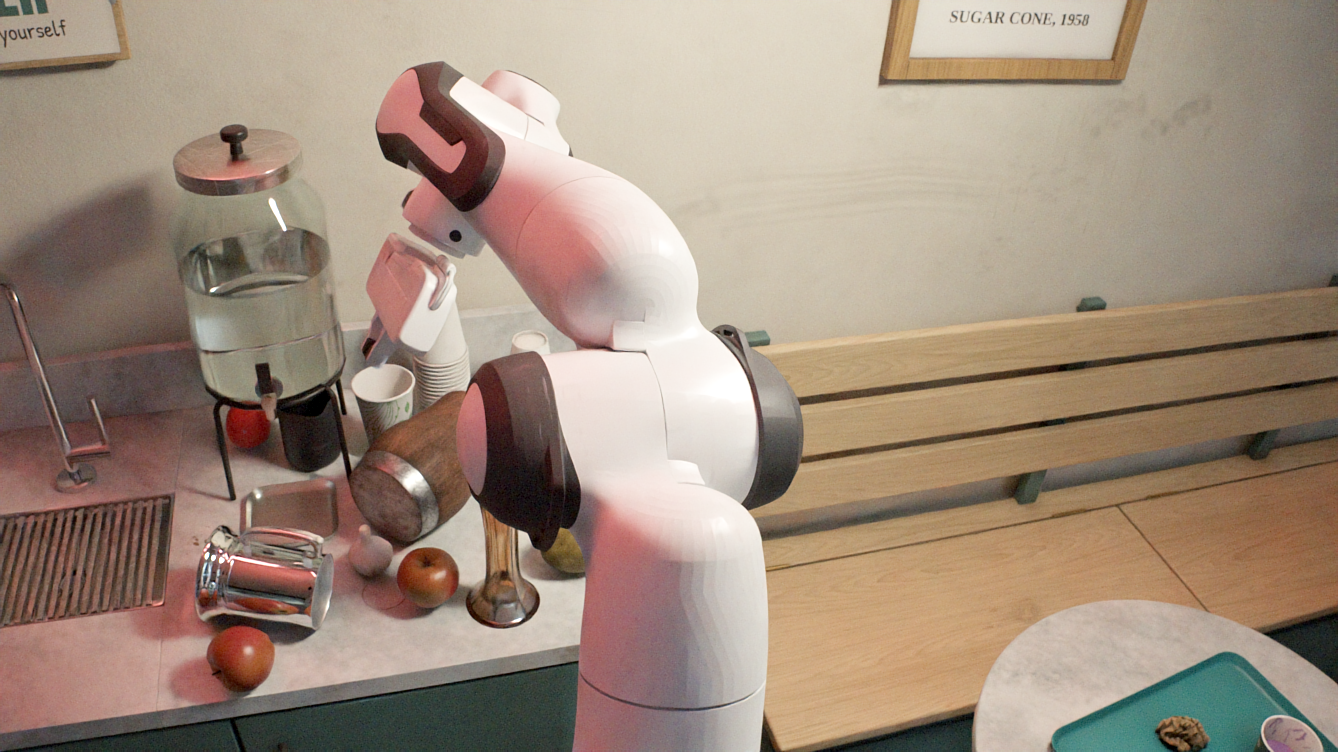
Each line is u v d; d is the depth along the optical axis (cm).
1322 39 162.7
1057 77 150.3
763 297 163.2
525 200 71.6
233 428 131.0
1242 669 136.2
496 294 149.2
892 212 160.2
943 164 157.3
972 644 177.9
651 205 68.2
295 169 108.5
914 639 178.2
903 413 178.5
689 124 141.4
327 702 108.7
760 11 134.0
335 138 128.2
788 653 174.2
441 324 96.9
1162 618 144.3
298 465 131.4
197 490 128.2
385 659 109.6
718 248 155.3
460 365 138.0
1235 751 125.4
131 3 110.8
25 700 100.8
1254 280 194.6
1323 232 192.1
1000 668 135.7
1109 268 181.0
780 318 166.8
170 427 137.6
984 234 168.1
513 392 59.3
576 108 135.3
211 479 130.0
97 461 131.0
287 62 120.6
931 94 149.0
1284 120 171.4
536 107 95.5
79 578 115.0
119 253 128.4
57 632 108.2
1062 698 132.0
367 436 133.8
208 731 105.8
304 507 127.1
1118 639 140.7
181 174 104.1
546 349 140.4
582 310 63.9
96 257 127.7
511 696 116.0
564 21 127.6
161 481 129.0
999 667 135.8
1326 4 158.4
